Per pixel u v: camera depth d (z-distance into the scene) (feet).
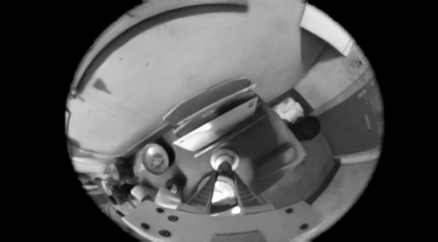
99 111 0.309
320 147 3.235
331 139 2.951
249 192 0.301
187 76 0.701
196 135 0.688
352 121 1.530
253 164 0.899
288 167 0.865
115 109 0.445
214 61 0.697
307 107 3.681
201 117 0.746
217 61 0.713
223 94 0.856
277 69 1.385
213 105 0.724
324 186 2.175
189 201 0.216
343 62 0.851
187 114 0.816
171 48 0.396
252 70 1.096
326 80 2.042
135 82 0.435
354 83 0.860
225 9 0.229
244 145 0.970
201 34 0.397
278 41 0.699
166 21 0.189
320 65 1.868
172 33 0.295
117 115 0.497
